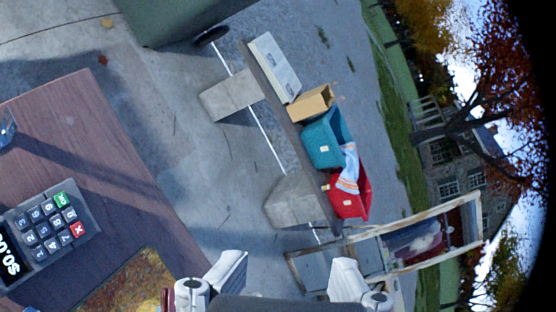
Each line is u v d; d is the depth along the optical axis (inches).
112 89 54.18
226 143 74.58
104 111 17.17
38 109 13.97
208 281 5.03
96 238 14.71
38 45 43.76
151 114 59.77
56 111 14.79
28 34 42.45
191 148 65.41
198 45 74.11
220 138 73.43
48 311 11.42
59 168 14.21
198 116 69.83
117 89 55.08
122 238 15.85
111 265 14.84
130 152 17.85
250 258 69.43
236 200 71.46
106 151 16.63
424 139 457.79
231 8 58.55
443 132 429.00
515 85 244.56
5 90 37.95
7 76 38.50
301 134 66.24
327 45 176.91
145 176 18.19
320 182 68.46
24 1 42.19
